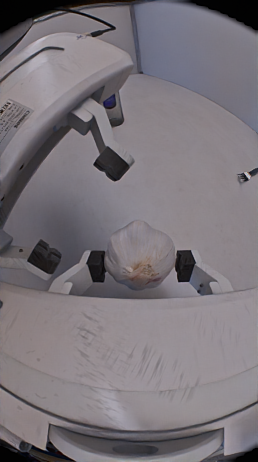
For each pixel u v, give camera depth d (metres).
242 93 0.267
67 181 0.348
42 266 0.073
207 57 0.225
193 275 0.091
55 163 0.376
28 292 0.061
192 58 0.278
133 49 0.390
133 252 0.086
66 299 0.060
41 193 0.351
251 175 0.302
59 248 0.302
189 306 0.054
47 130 0.050
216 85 0.331
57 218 0.322
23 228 0.329
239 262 0.254
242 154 0.323
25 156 0.050
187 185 0.309
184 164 0.326
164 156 0.337
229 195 0.293
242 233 0.268
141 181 0.323
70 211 0.323
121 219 0.304
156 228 0.291
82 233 0.305
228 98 0.341
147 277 0.076
